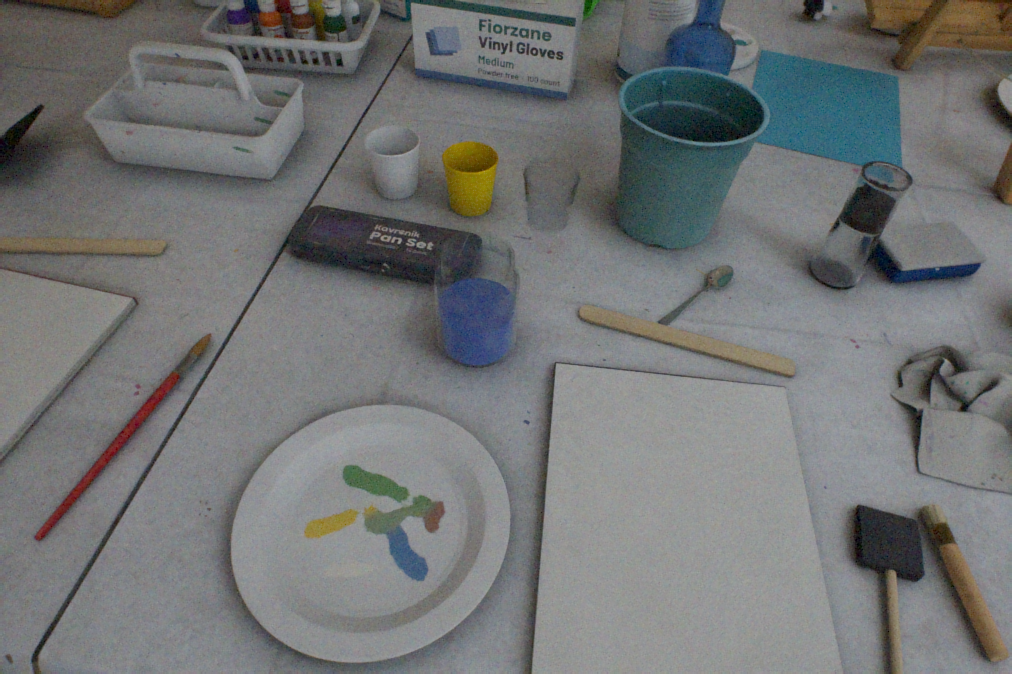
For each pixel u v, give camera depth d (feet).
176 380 2.138
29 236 2.587
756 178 3.019
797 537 1.849
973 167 3.140
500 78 3.401
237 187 2.835
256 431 2.049
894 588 1.767
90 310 2.303
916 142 3.264
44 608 1.686
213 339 2.283
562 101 3.394
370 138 2.739
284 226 2.681
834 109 3.435
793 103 3.460
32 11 3.829
